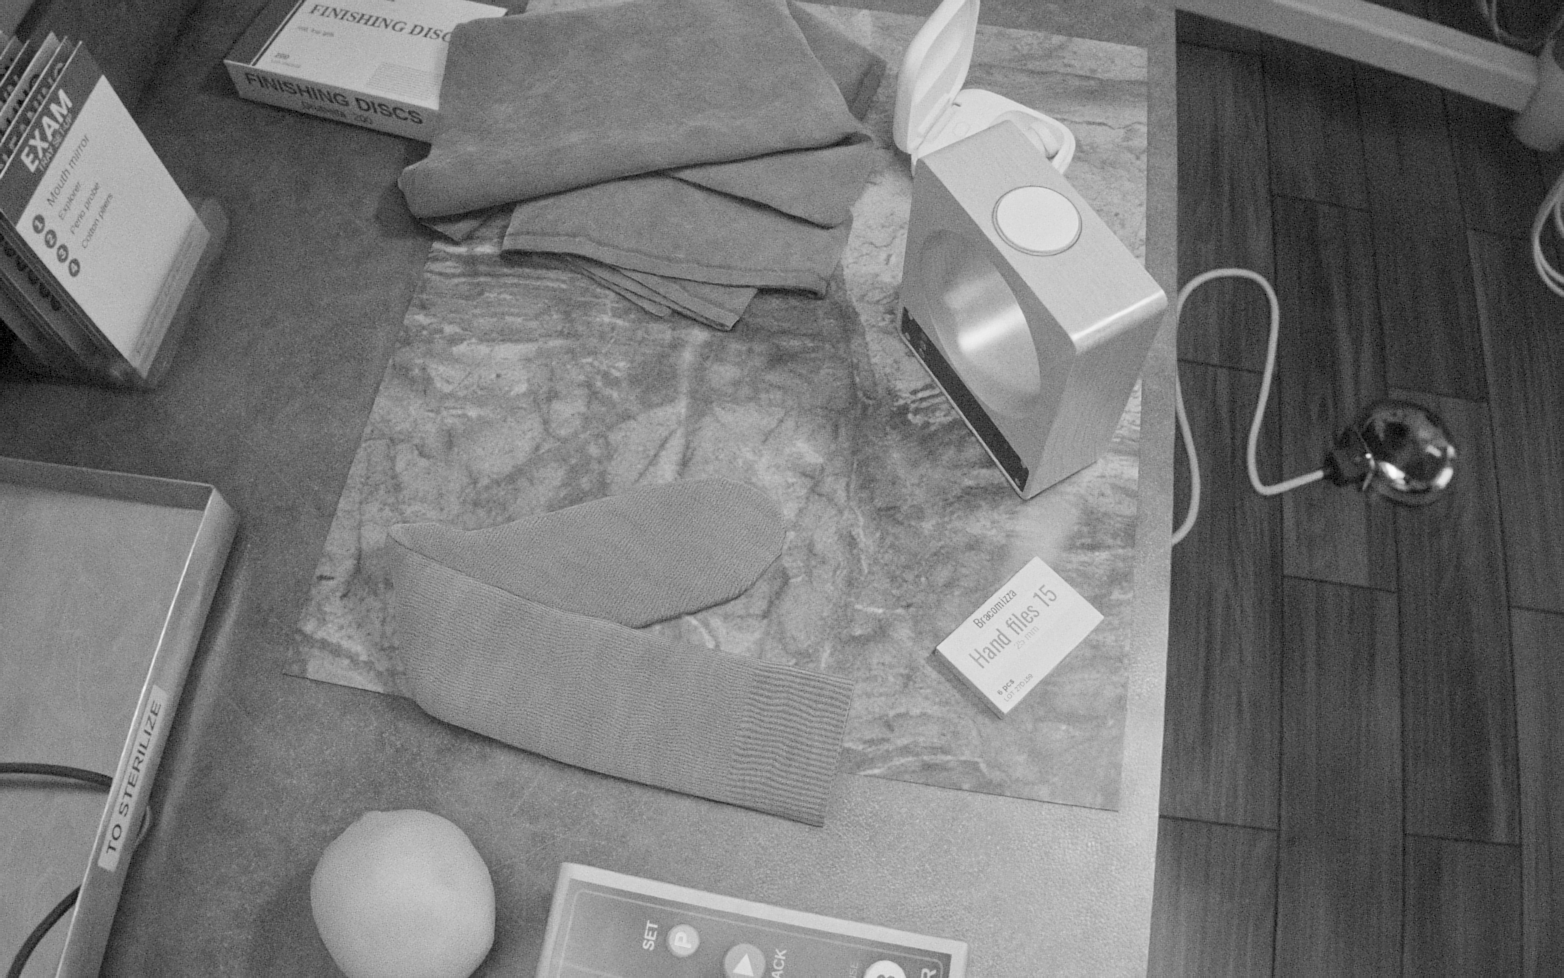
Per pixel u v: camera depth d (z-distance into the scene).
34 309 0.575
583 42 0.668
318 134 0.690
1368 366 1.690
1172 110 0.696
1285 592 1.537
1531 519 1.581
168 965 0.486
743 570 0.557
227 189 0.672
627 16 0.675
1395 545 1.568
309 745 0.530
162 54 0.718
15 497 0.581
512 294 0.636
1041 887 0.504
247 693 0.541
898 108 0.619
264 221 0.661
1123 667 0.546
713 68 0.660
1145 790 0.522
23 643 0.545
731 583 0.555
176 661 0.527
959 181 0.506
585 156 0.627
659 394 0.609
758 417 0.603
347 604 0.559
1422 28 1.625
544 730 0.521
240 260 0.649
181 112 0.700
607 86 0.655
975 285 0.583
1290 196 1.827
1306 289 1.748
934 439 0.598
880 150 0.679
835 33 0.699
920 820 0.517
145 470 0.592
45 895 0.490
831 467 0.591
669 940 0.459
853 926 0.478
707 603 0.554
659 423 0.602
